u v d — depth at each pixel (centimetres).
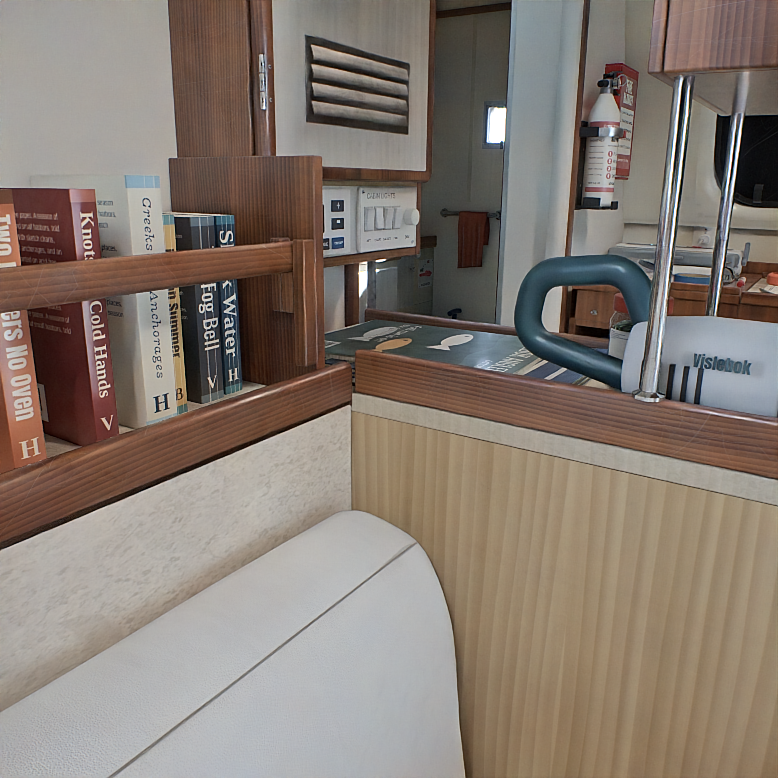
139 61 68.5
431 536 69.7
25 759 36.5
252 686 45.3
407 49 85.0
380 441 70.5
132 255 51.3
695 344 55.3
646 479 56.4
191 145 72.6
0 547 41.8
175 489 53.0
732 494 53.0
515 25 179.7
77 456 45.7
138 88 69.0
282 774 44.7
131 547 50.3
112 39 65.7
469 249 363.5
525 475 62.4
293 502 65.6
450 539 68.5
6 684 43.5
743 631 54.8
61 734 38.4
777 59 43.6
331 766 48.8
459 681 72.1
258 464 60.5
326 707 49.1
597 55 177.7
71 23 62.1
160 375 58.9
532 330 65.4
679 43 46.4
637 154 208.3
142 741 39.2
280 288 66.6
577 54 167.1
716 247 74.7
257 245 61.3
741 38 44.4
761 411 53.0
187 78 70.8
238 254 59.3
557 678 65.5
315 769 47.3
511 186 185.5
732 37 44.7
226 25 66.5
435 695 60.7
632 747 62.7
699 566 55.6
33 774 35.9
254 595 52.0
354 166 80.0
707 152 198.7
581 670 63.8
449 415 65.3
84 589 47.4
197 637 47.0
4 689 43.5
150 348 57.6
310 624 51.1
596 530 59.8
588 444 58.4
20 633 43.8
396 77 83.2
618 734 63.2
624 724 62.7
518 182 184.2
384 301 310.5
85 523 46.7
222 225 65.6
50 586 45.2
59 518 44.9
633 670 60.9
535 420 60.6
